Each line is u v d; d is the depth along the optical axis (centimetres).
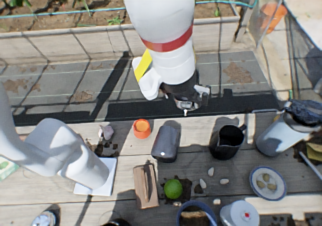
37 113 177.6
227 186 60.0
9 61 215.5
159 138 61.7
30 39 191.6
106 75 200.2
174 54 26.1
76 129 74.8
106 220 56.6
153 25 19.1
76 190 60.4
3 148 26.5
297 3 254.7
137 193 59.1
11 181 64.8
